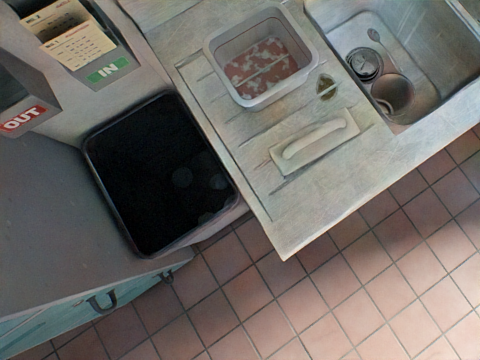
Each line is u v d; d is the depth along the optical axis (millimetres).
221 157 711
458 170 1626
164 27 777
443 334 1460
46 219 720
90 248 805
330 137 694
